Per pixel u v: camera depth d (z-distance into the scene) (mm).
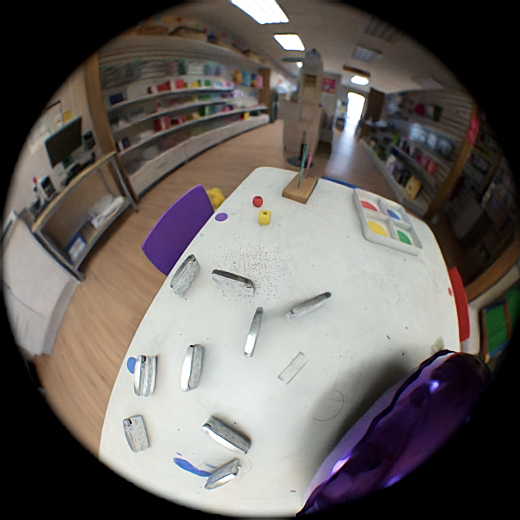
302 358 196
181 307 235
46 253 391
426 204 1443
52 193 363
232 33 1004
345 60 1845
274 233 337
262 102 3632
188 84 1229
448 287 249
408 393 67
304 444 108
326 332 219
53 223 580
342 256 307
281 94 4305
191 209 476
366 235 330
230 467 70
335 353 197
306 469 72
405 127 1730
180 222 445
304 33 949
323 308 243
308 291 261
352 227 361
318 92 1110
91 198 1017
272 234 335
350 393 155
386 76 1701
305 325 227
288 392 165
